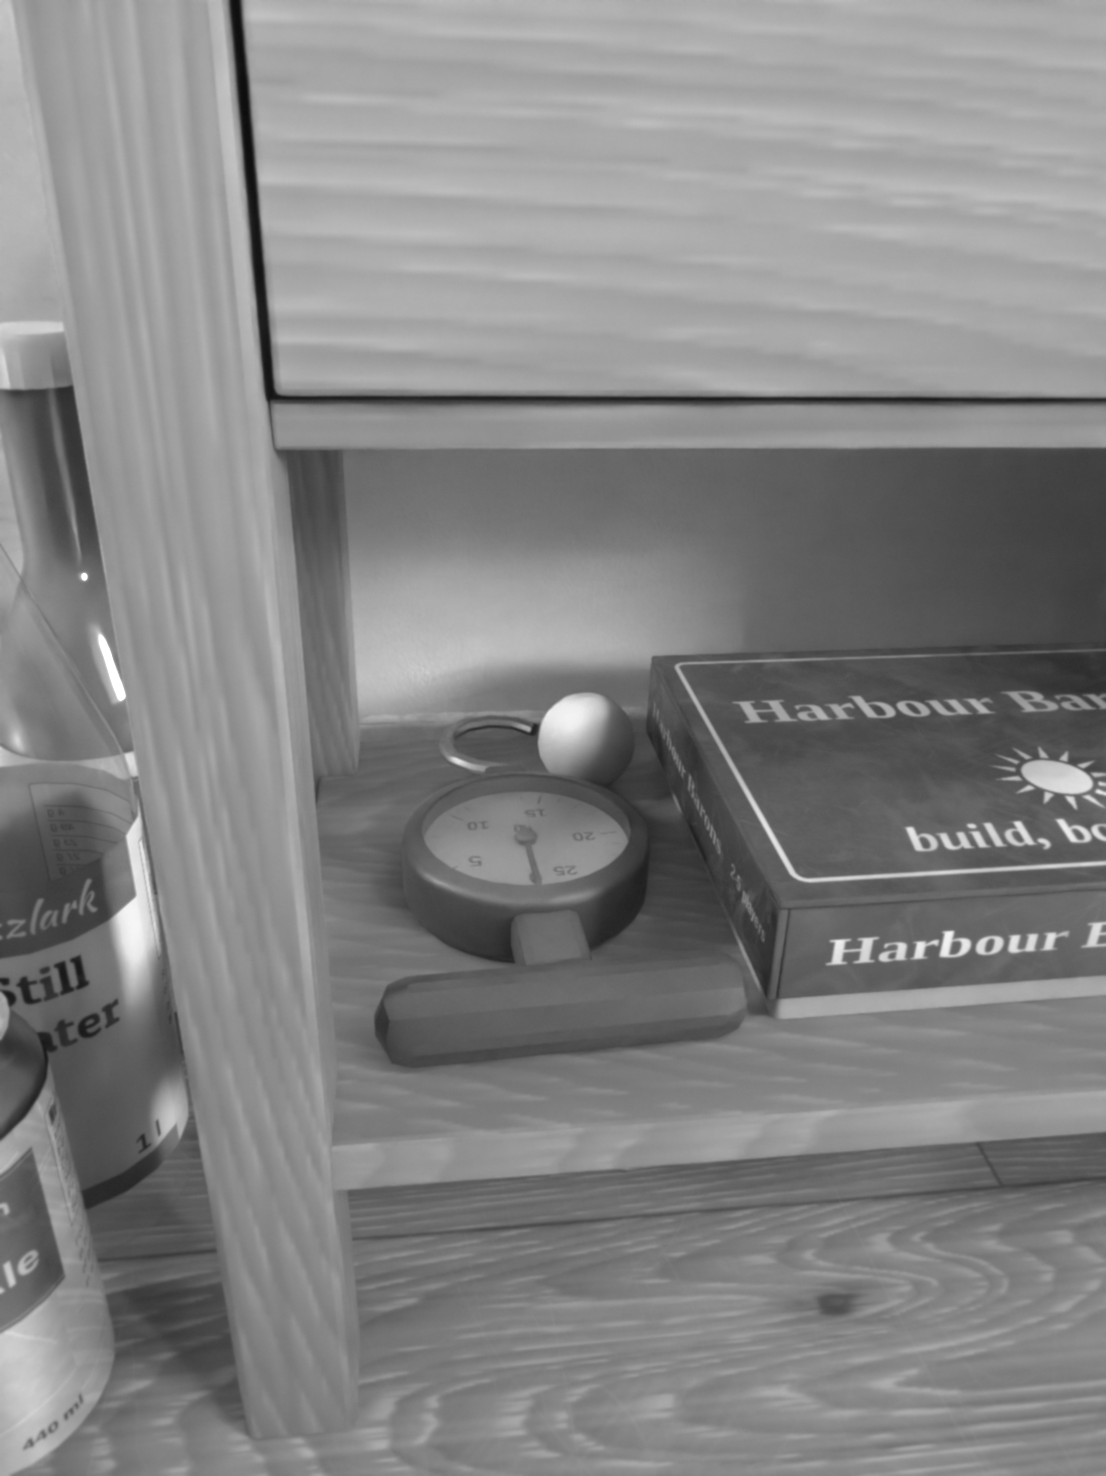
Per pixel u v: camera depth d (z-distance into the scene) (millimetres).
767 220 206
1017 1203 442
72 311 199
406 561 505
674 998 324
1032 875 336
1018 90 201
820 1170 454
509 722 490
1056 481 523
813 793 375
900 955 336
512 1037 318
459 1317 393
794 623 541
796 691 446
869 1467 352
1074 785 385
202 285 200
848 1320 396
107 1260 409
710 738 408
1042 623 557
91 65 183
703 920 394
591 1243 421
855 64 196
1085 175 208
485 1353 381
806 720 423
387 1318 392
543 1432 359
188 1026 275
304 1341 334
